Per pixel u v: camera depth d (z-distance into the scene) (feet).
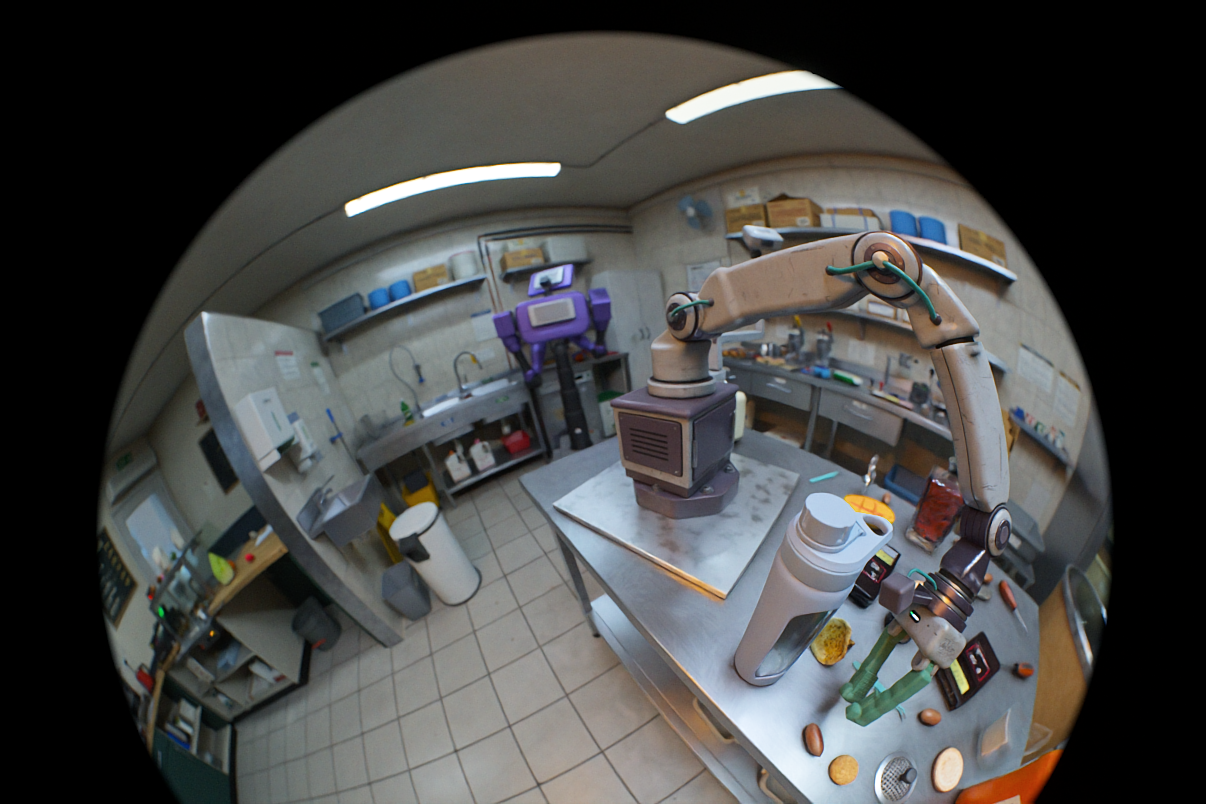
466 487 9.286
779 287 0.669
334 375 5.506
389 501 7.004
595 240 7.235
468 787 2.783
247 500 5.118
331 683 4.036
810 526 0.534
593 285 7.938
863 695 0.668
